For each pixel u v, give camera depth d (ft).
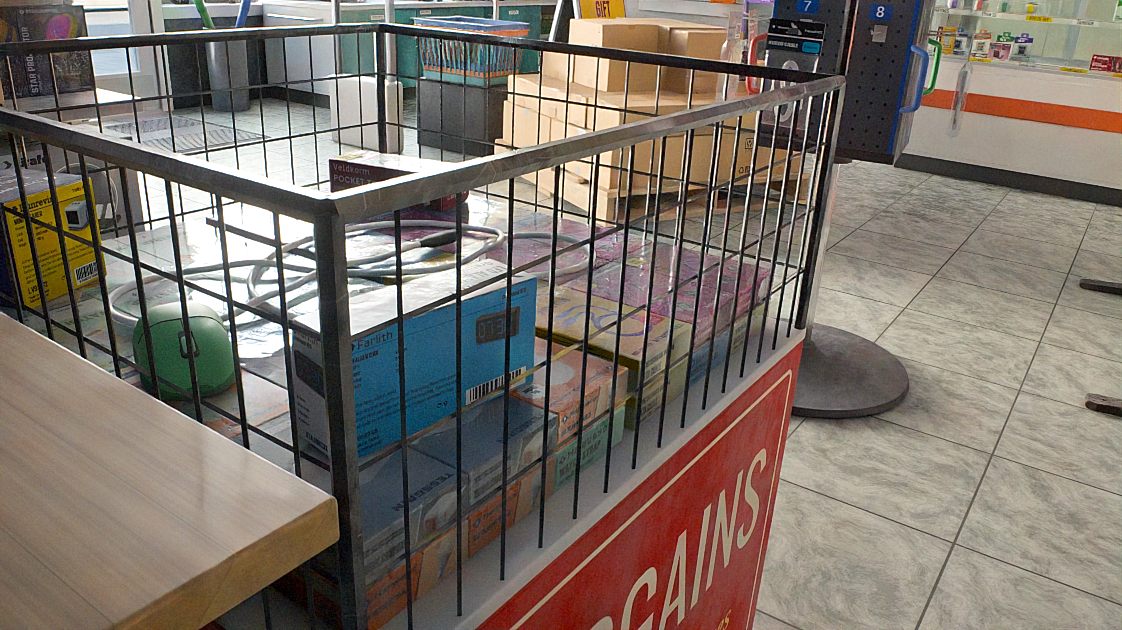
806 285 2.638
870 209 10.525
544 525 1.708
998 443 5.342
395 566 1.411
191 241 2.621
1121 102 10.876
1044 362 6.522
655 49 10.550
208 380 1.716
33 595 0.906
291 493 1.105
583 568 1.789
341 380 1.056
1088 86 11.038
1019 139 11.702
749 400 2.422
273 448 1.566
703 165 9.706
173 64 14.373
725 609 2.804
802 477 4.889
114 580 0.936
